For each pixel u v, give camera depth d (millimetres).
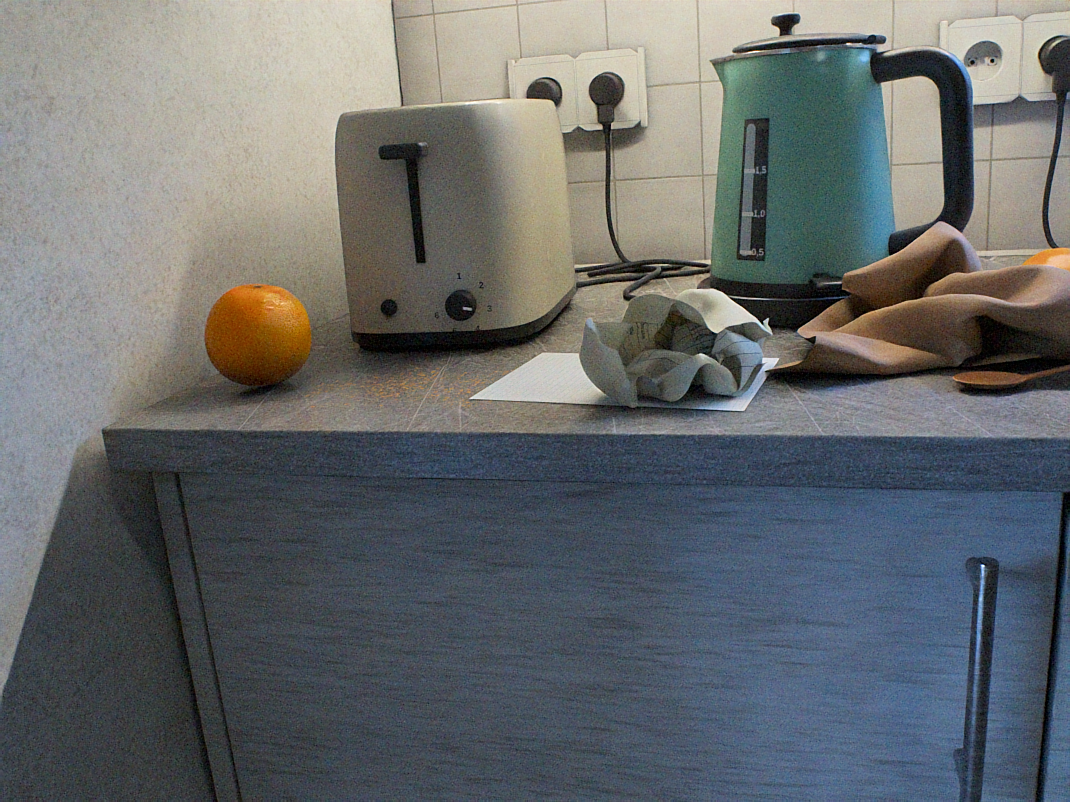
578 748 656
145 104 697
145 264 698
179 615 737
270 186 865
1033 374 567
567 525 610
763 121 756
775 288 774
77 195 631
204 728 738
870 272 683
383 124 740
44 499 603
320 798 728
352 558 659
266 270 859
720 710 620
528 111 780
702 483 537
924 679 579
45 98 602
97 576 650
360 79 1042
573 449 551
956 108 724
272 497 661
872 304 697
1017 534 541
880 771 604
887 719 593
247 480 662
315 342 850
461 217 741
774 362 663
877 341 640
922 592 564
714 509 582
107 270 659
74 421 629
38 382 599
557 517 610
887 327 654
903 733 593
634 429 547
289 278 898
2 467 571
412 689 677
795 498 568
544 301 804
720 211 811
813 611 585
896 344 649
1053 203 1001
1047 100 976
